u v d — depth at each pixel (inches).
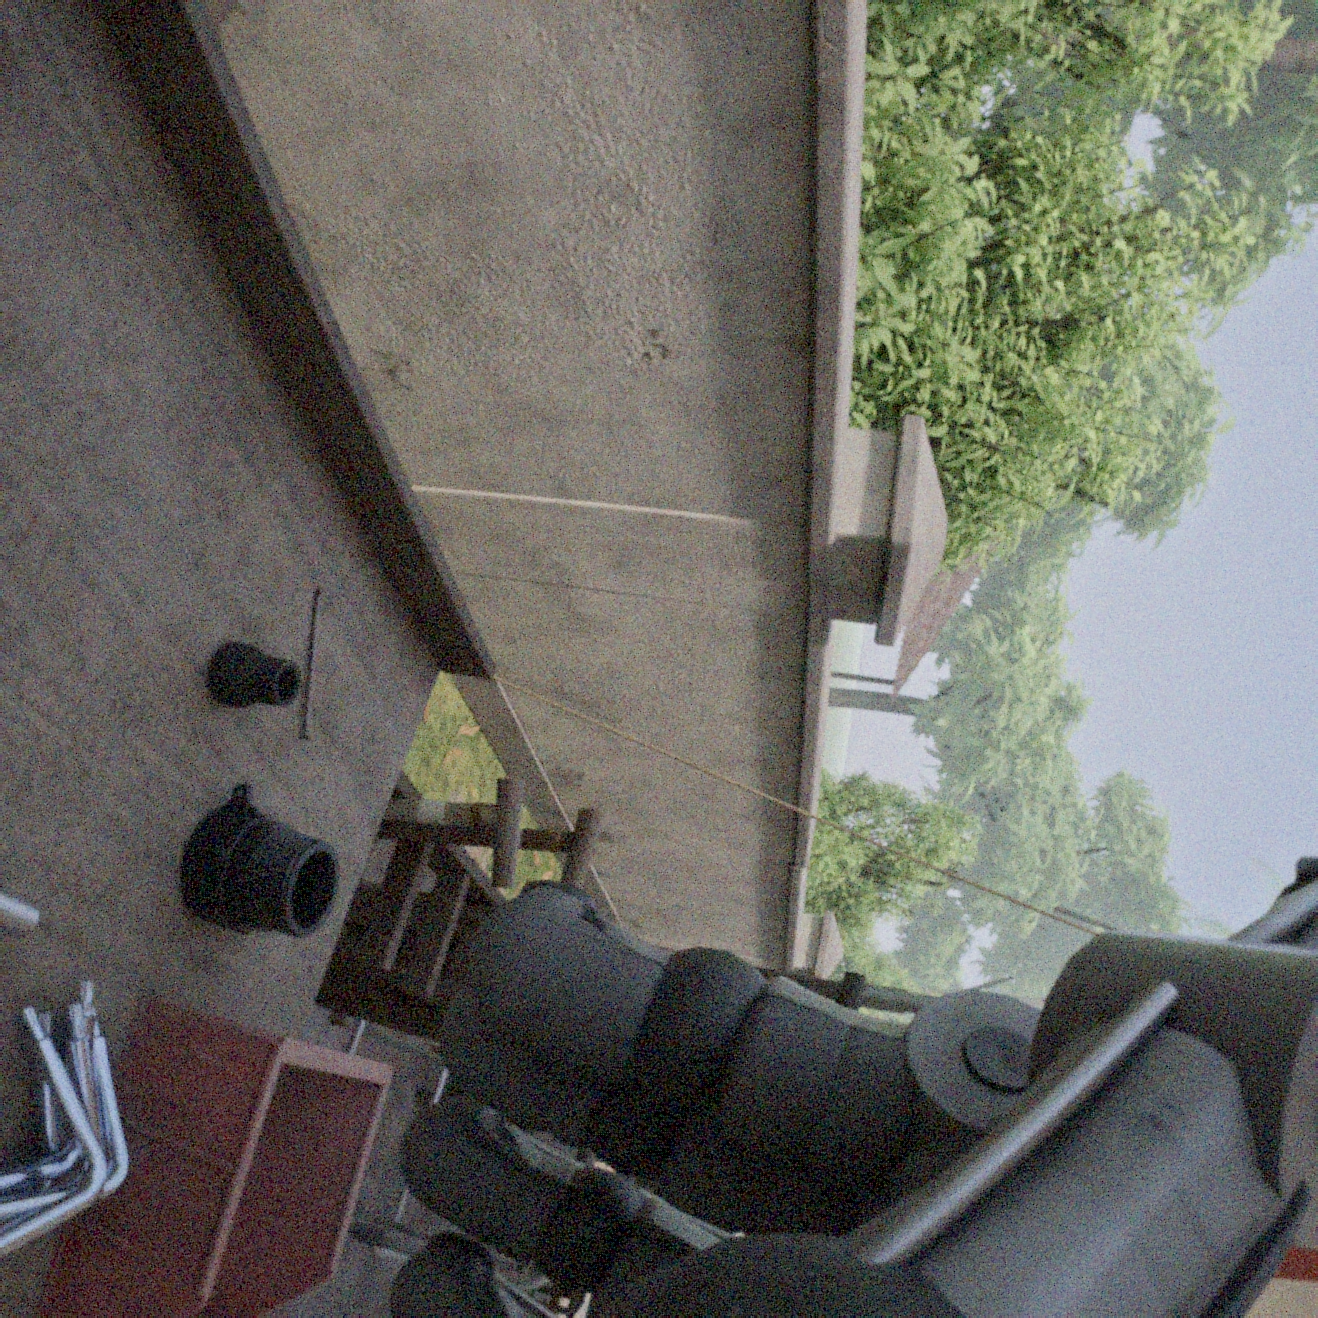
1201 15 128.75
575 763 117.27
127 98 13.85
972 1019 2.69
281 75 44.93
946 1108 2.36
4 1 10.82
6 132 11.65
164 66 13.50
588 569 79.93
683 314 54.79
